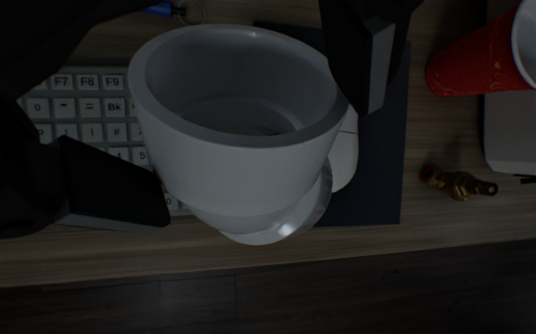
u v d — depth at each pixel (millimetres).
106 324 985
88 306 967
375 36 56
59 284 942
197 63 115
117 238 259
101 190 74
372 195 307
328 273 1149
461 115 326
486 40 230
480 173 339
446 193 331
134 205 84
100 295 973
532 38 248
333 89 98
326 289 1153
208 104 128
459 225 339
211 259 280
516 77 216
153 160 91
